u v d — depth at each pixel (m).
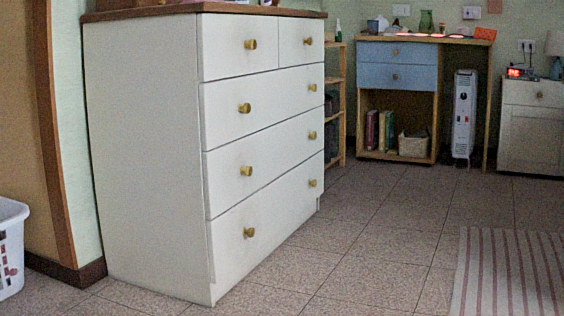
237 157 1.410
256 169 1.528
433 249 1.736
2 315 1.242
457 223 1.968
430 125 3.086
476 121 2.976
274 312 1.358
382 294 1.441
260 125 1.528
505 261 1.588
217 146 1.305
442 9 2.905
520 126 2.511
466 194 2.324
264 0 1.991
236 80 1.366
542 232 1.804
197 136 1.259
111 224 1.474
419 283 1.495
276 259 1.699
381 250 1.750
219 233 1.349
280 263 1.668
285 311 1.363
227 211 1.385
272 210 1.664
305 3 2.966
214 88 1.264
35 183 1.437
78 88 1.389
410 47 2.664
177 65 1.237
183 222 1.344
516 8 2.707
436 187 2.448
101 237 1.532
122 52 1.305
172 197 1.340
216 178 1.313
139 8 1.238
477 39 2.501
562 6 2.577
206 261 1.343
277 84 1.615
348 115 3.325
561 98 2.373
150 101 1.299
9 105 1.418
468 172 2.696
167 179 1.333
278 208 1.709
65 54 1.323
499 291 1.392
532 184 2.437
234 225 1.426
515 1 2.699
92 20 1.316
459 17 2.872
